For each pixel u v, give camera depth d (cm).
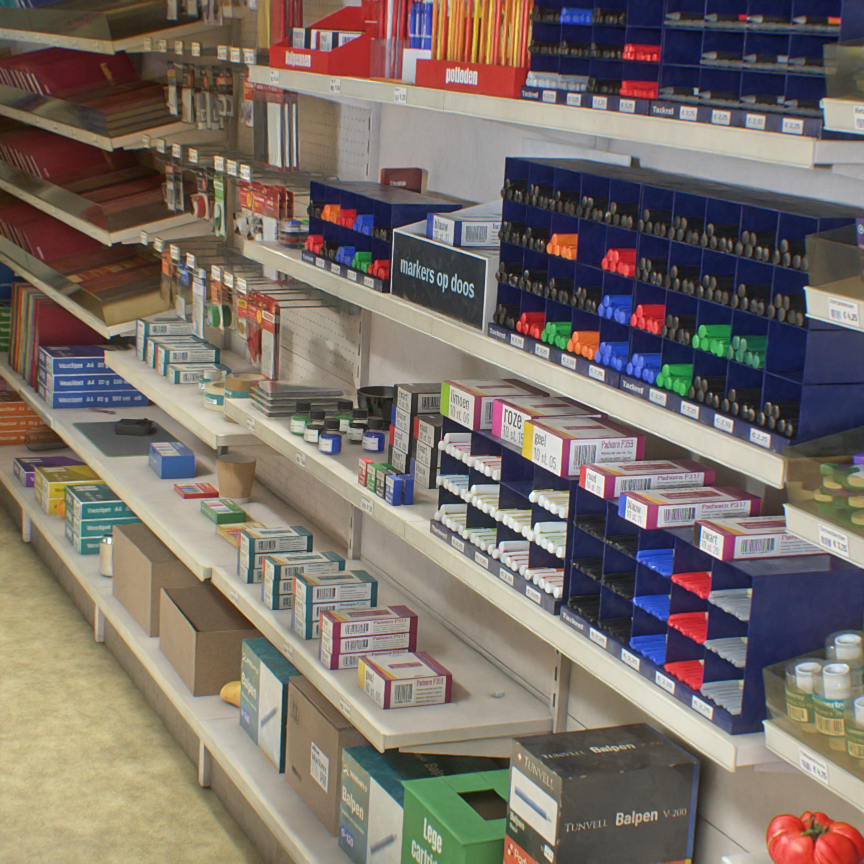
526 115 275.6
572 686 333.6
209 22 455.5
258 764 401.4
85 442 530.8
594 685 325.8
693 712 234.1
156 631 479.3
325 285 357.8
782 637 226.8
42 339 587.2
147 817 410.3
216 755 411.7
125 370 484.8
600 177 267.4
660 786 286.0
